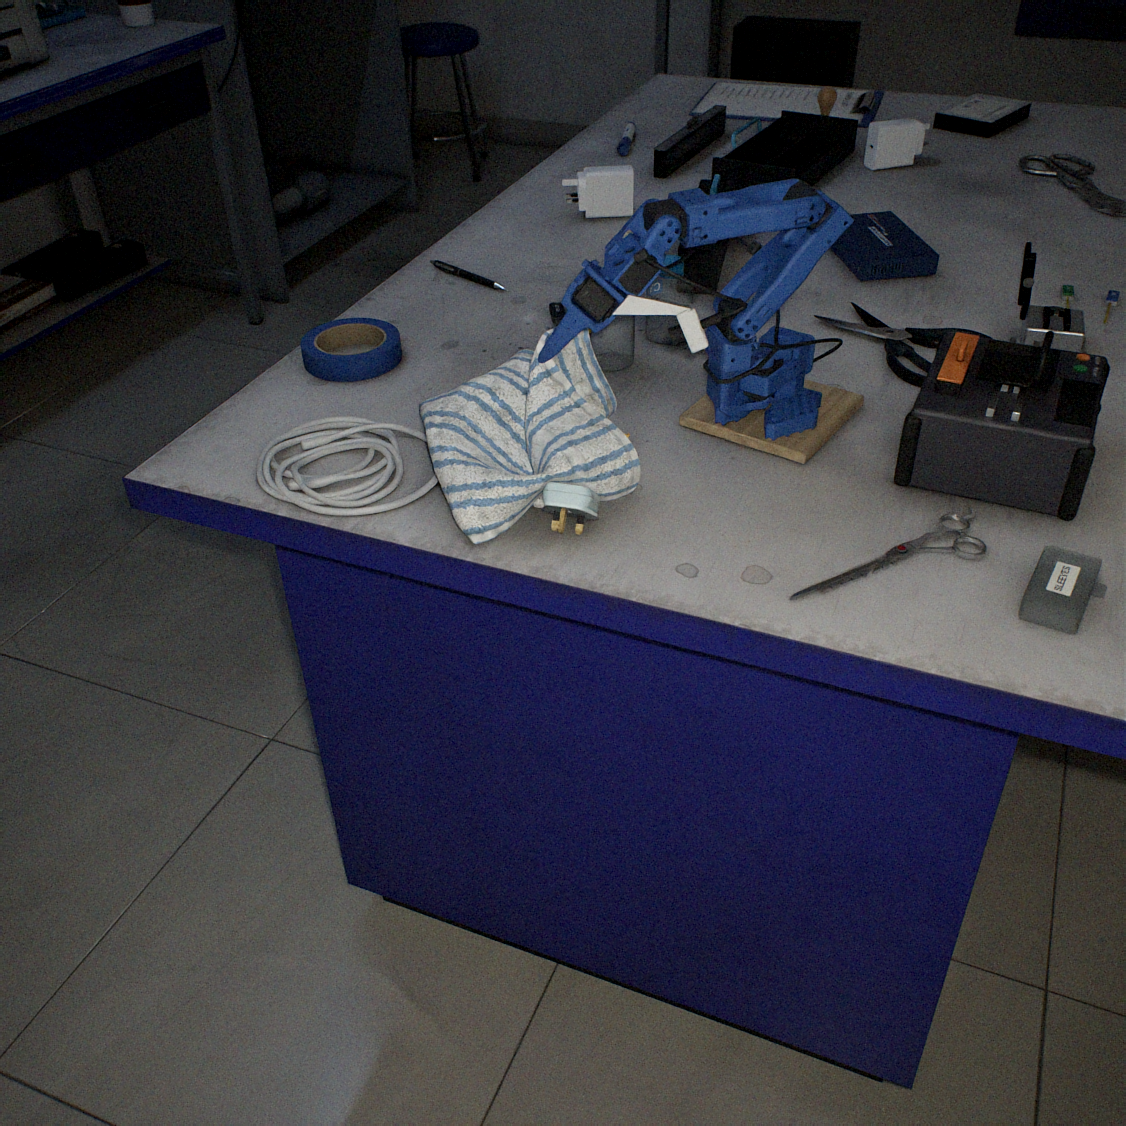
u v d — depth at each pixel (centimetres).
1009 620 89.7
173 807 175.3
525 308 139.1
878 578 94.4
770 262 103.1
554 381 104.1
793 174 163.3
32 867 166.9
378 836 145.7
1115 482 105.1
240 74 288.3
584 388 108.1
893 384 121.2
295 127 382.1
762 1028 136.0
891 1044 127.7
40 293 284.6
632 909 132.7
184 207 319.9
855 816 109.4
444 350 130.4
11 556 229.4
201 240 324.3
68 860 167.8
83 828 172.5
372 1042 143.5
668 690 109.7
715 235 97.5
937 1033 142.7
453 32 387.2
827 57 356.9
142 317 320.2
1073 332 122.7
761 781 111.8
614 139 192.8
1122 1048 140.8
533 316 137.2
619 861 128.5
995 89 366.8
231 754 184.0
